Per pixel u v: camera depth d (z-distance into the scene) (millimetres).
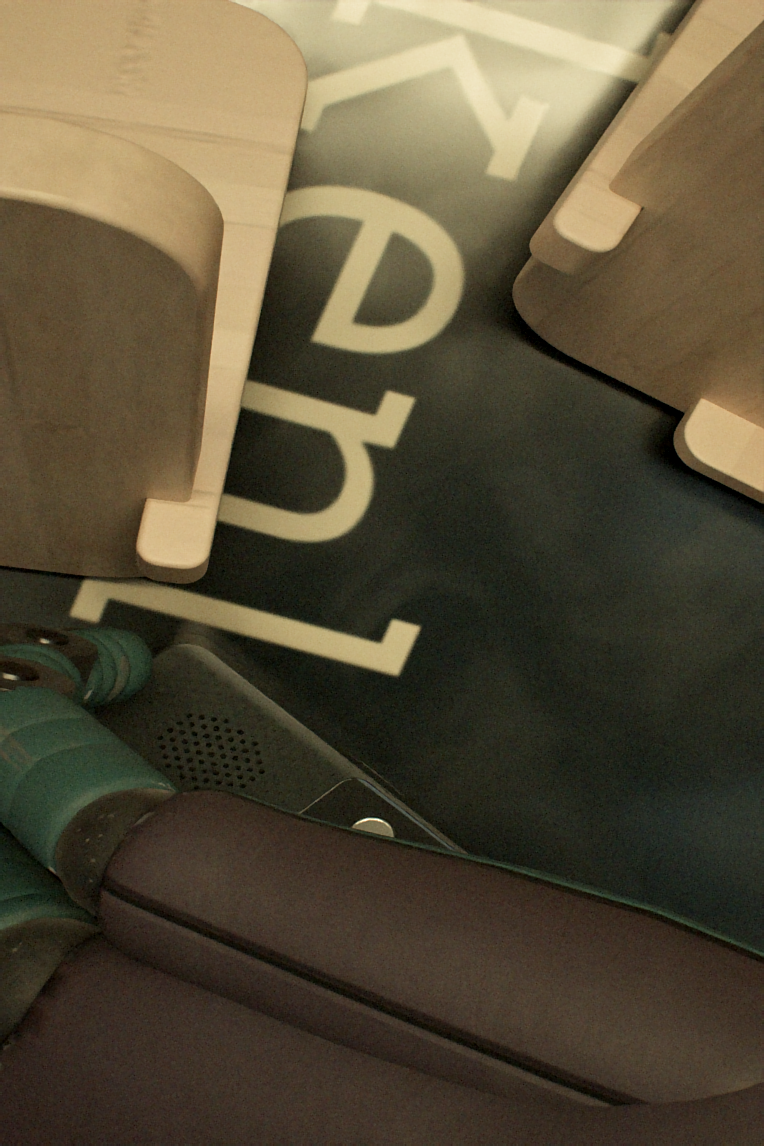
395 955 138
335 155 254
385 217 256
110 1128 146
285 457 260
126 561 246
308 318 257
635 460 264
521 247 258
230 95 235
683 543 267
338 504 262
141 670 218
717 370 243
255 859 146
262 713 255
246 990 144
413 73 252
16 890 170
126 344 163
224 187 230
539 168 256
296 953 141
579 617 268
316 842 148
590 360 255
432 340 259
